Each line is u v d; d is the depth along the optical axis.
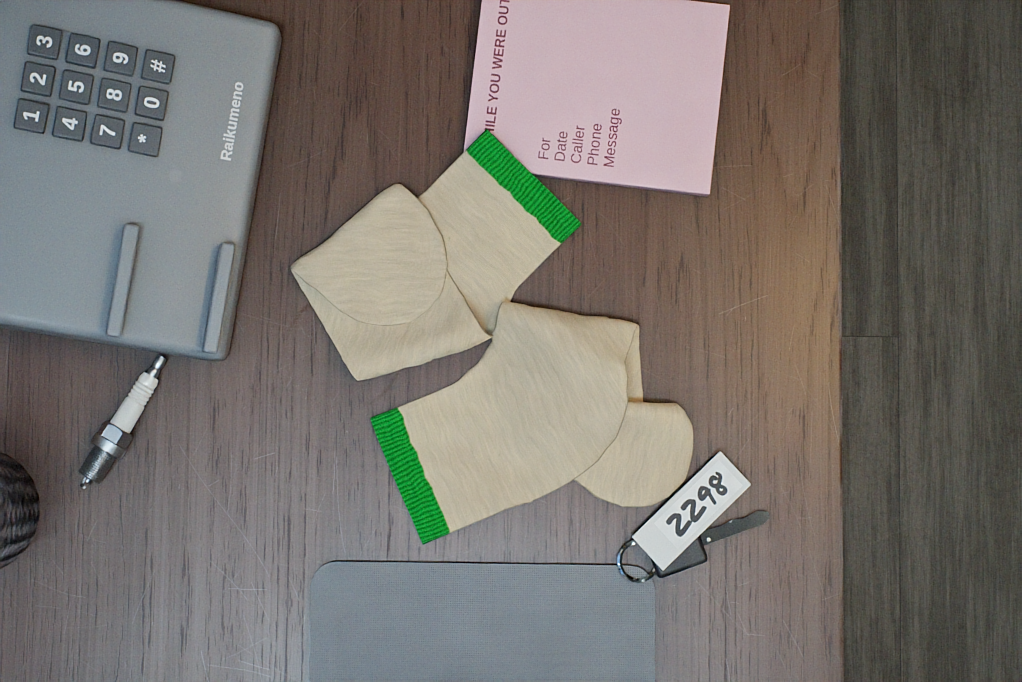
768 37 0.884
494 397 0.863
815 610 0.858
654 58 0.875
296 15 0.884
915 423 1.607
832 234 0.875
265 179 0.877
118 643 0.855
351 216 0.875
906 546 1.597
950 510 1.600
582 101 0.873
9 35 0.824
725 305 0.872
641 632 0.853
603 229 0.875
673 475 0.861
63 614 0.857
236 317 0.870
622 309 0.871
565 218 0.873
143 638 0.856
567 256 0.874
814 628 0.857
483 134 0.863
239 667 0.855
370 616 0.853
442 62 0.882
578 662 0.852
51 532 0.860
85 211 0.832
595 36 0.876
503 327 0.856
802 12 0.886
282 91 0.881
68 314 0.827
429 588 0.855
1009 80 1.636
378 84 0.881
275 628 0.856
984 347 1.613
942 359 1.612
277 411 0.866
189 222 0.847
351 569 0.855
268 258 0.873
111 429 0.849
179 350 0.845
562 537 0.861
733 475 0.856
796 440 0.866
